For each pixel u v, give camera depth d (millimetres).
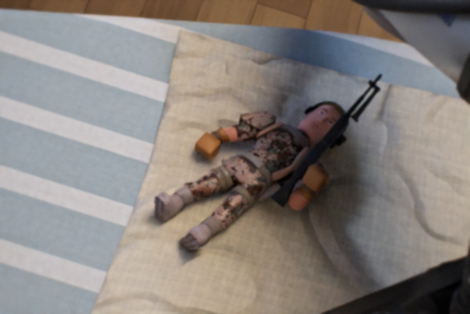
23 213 572
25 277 556
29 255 562
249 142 611
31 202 575
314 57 644
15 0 1766
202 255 575
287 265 580
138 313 555
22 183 579
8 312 546
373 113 631
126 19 639
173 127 607
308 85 633
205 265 573
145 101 613
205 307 562
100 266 565
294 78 634
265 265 578
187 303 562
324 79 637
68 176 585
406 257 593
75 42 624
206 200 590
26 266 559
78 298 555
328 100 631
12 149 588
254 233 586
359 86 638
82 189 583
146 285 563
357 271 585
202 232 564
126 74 620
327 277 580
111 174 590
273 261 580
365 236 595
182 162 598
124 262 567
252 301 568
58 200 578
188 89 620
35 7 1765
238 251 580
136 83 618
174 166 596
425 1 474
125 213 580
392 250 593
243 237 584
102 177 588
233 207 578
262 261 579
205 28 642
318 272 581
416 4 476
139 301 558
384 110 633
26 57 615
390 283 584
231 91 624
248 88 627
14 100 601
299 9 1842
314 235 591
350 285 580
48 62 616
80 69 617
